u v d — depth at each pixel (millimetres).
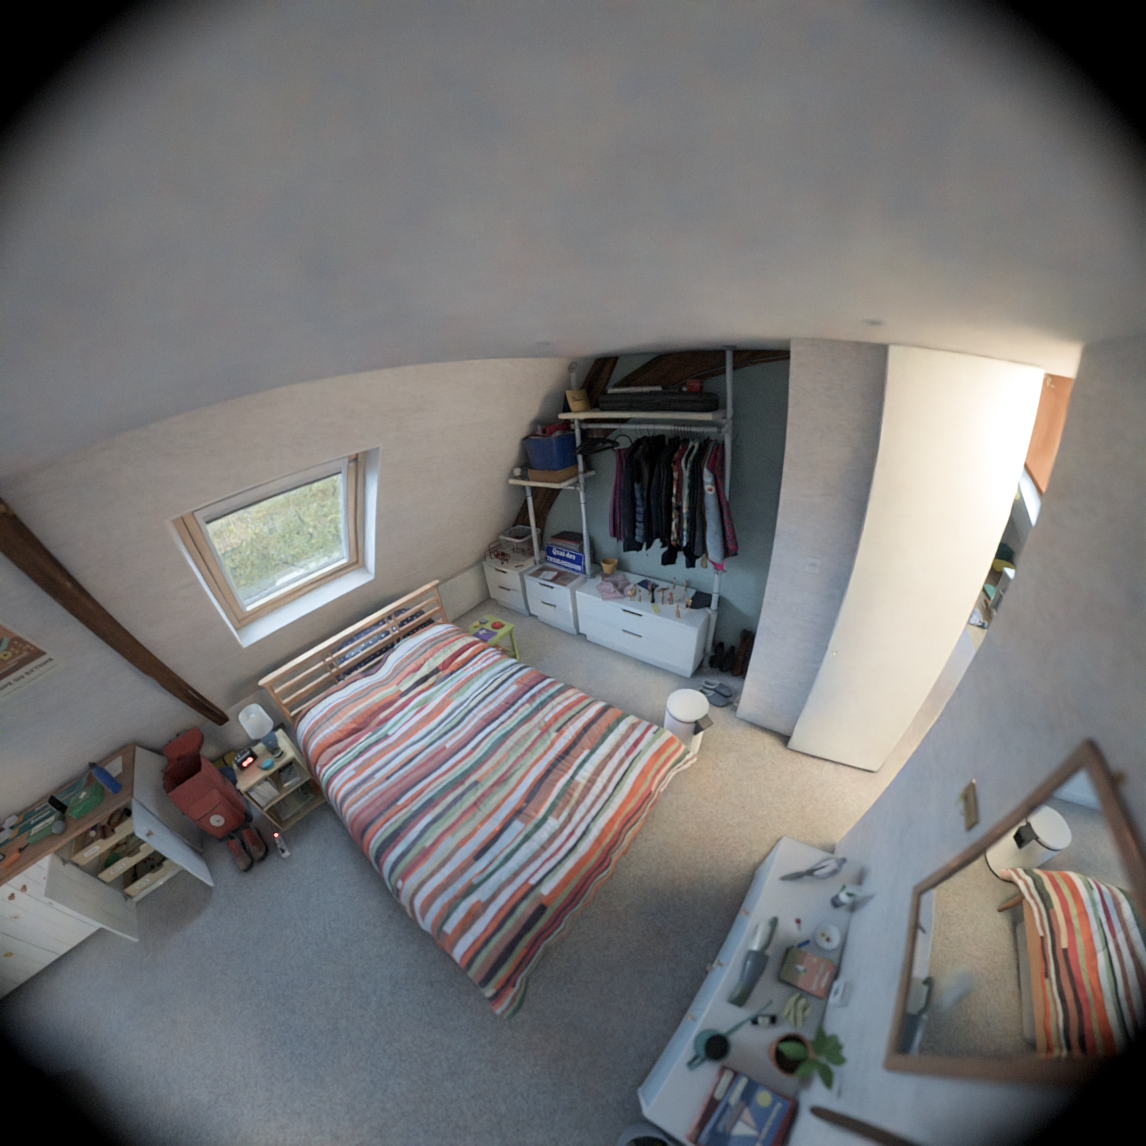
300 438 1401
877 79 87
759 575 2671
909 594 1391
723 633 3099
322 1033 863
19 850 681
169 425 863
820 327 1006
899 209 220
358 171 184
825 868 1069
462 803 1591
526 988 992
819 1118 324
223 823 1611
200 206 144
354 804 1566
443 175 221
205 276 241
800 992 750
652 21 82
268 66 70
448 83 118
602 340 1596
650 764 1725
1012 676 614
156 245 157
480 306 739
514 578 3683
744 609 2874
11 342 138
